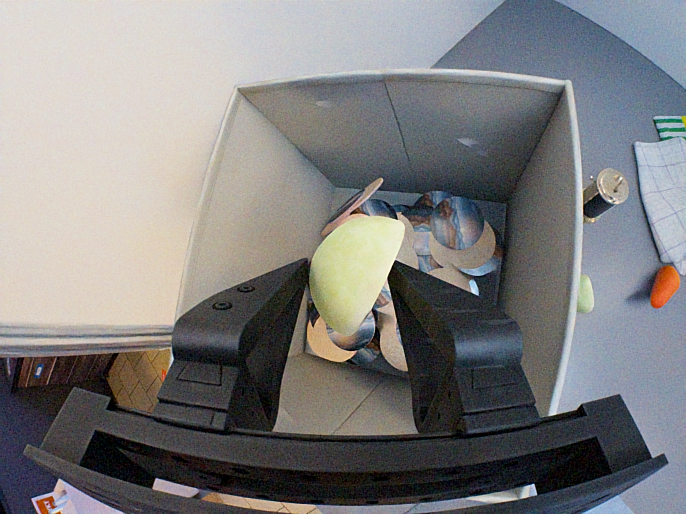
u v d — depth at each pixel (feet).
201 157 1.145
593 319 1.235
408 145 1.109
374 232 0.407
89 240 0.982
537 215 0.846
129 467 0.203
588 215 1.259
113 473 0.180
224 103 1.038
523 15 1.575
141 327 1.583
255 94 0.920
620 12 1.142
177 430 0.187
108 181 0.899
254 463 0.173
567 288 0.534
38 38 0.433
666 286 0.983
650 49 1.153
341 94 0.862
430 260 1.416
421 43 1.504
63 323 1.099
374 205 1.484
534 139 0.841
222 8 0.749
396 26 1.288
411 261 1.347
